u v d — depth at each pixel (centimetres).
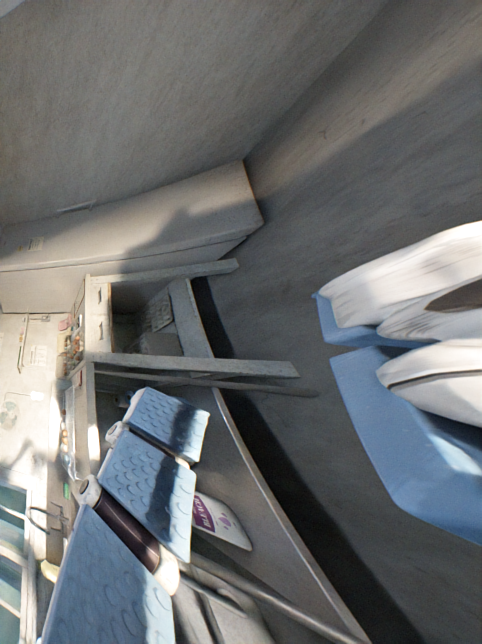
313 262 92.6
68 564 5.8
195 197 126.4
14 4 85.5
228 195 120.4
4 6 86.1
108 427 139.7
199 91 115.2
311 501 85.9
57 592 5.5
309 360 87.2
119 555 6.0
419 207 79.6
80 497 7.3
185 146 128.3
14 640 165.4
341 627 69.2
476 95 80.7
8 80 116.7
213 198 122.3
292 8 104.1
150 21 103.6
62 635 5.0
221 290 120.1
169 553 6.1
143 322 153.0
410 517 73.1
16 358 186.0
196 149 129.4
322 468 83.5
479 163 75.8
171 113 119.5
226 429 87.5
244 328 106.1
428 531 71.6
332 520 82.8
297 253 97.2
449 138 80.7
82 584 5.5
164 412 8.6
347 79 106.0
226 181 125.1
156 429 8.1
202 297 130.0
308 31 107.7
